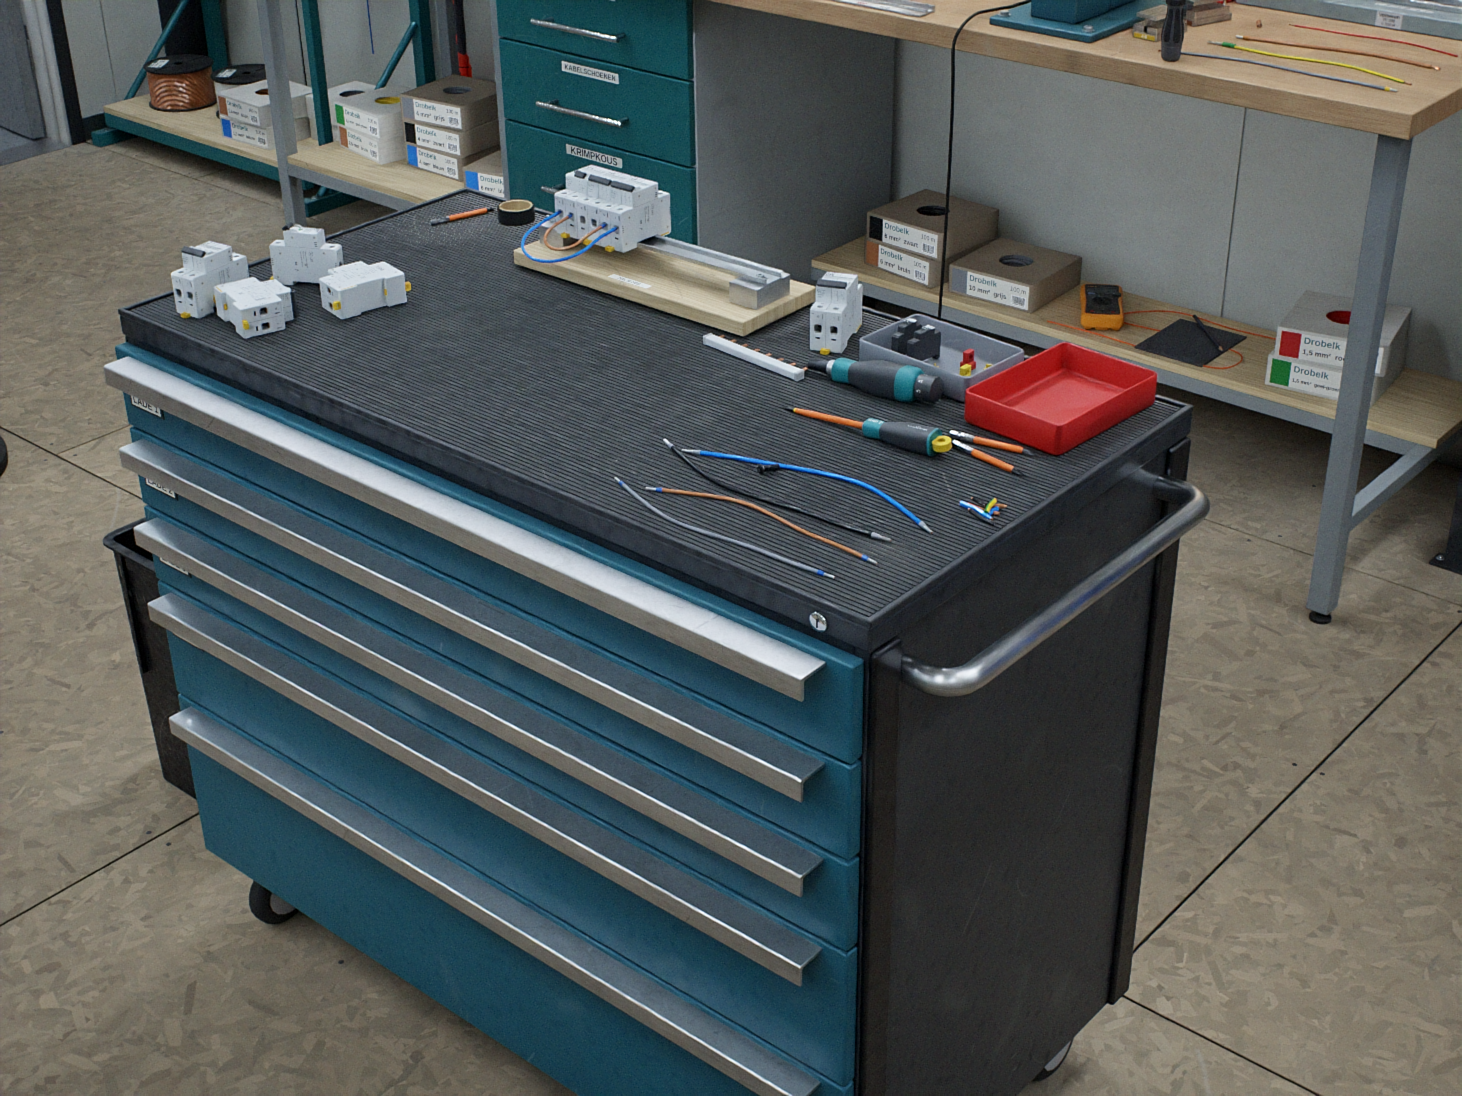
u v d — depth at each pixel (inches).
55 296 185.16
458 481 76.59
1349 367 121.88
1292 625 130.59
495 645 75.44
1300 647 128.20
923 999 76.49
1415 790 114.46
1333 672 125.54
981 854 76.42
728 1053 75.99
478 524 74.02
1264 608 132.55
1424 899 105.91
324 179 190.86
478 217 99.02
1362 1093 93.55
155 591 107.76
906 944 73.84
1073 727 79.34
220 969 102.38
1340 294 151.29
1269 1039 96.80
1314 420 141.99
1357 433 123.47
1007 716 74.38
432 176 187.54
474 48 206.08
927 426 74.82
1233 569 137.19
